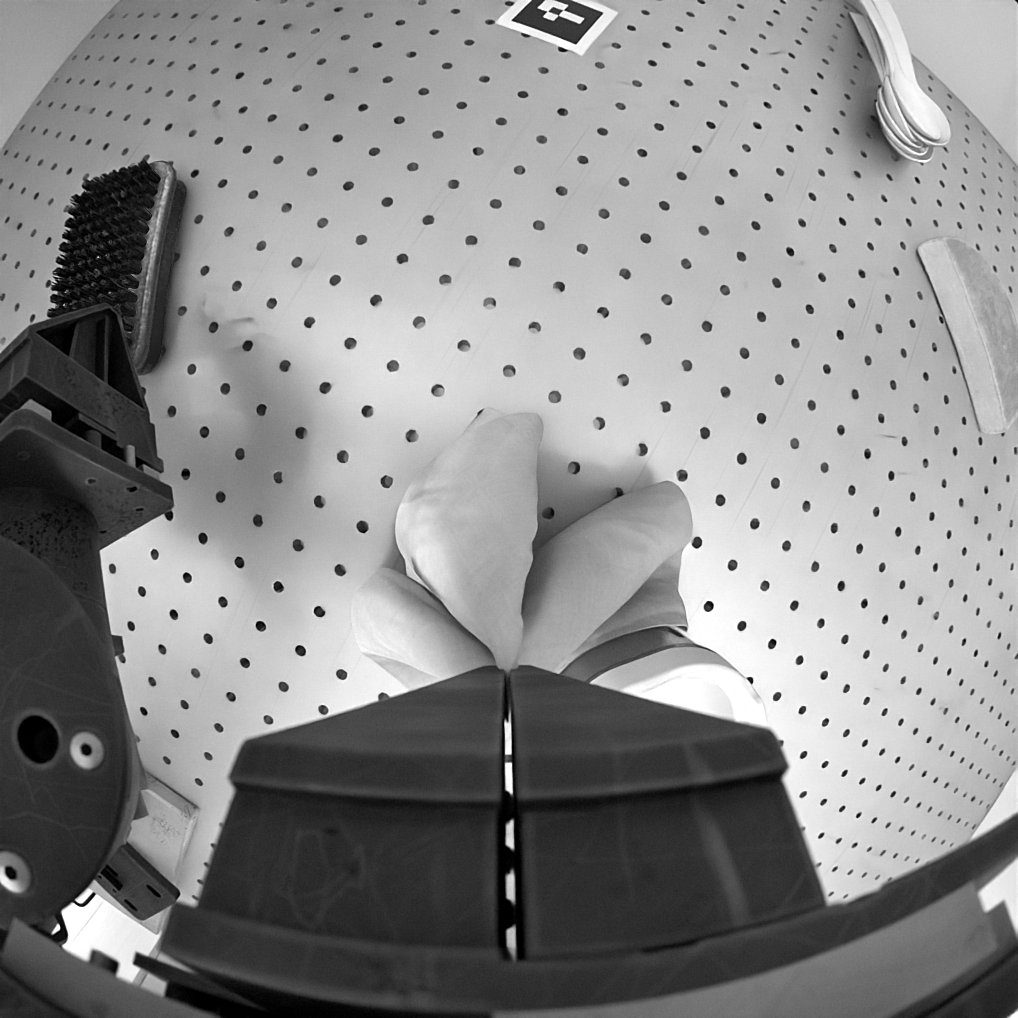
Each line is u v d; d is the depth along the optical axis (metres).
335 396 0.254
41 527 0.114
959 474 0.266
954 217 0.247
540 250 0.249
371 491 0.259
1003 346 0.230
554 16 0.231
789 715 0.278
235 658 0.267
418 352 0.253
